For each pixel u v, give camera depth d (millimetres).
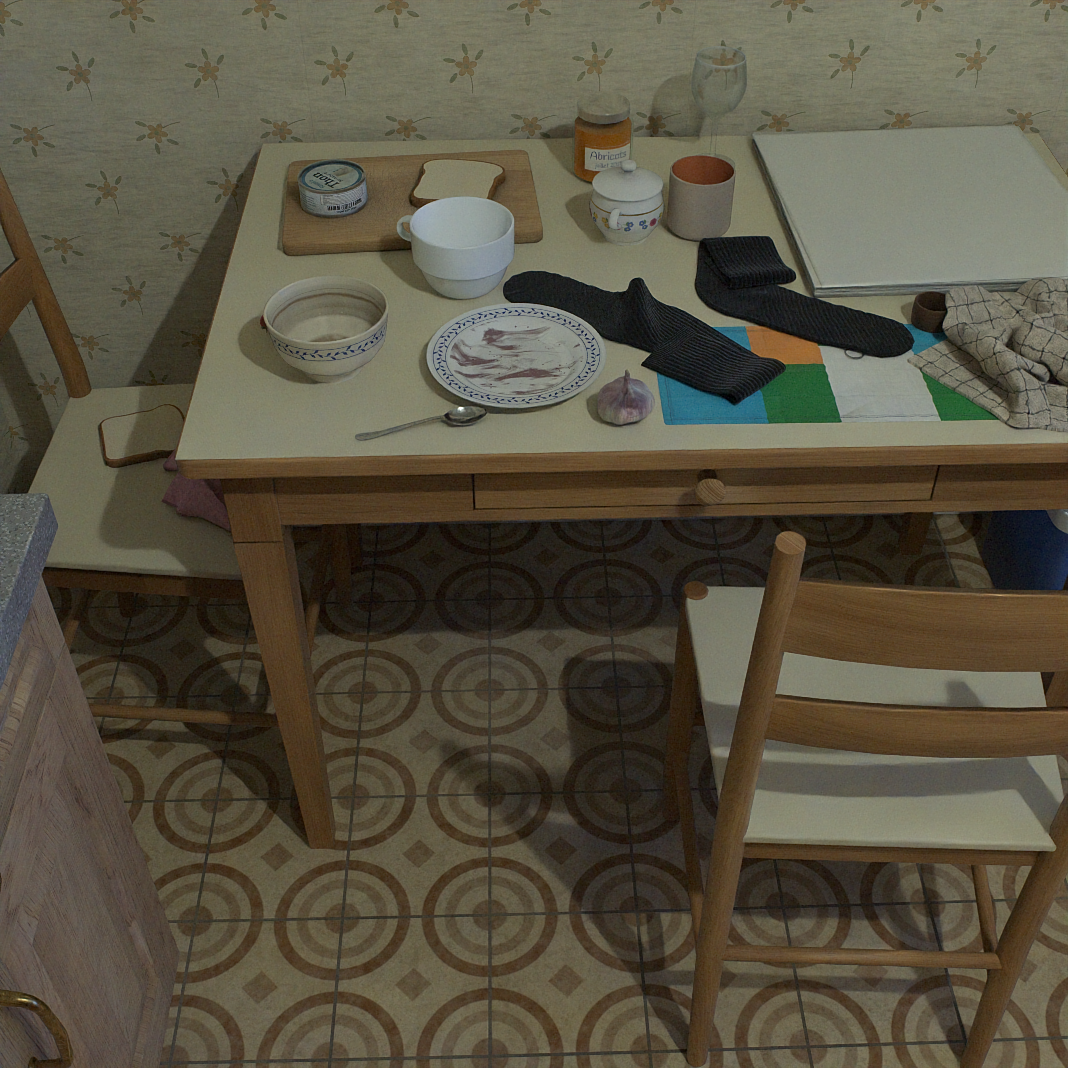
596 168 1713
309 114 1844
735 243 1594
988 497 1437
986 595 1028
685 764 1765
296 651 1572
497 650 2142
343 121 1853
